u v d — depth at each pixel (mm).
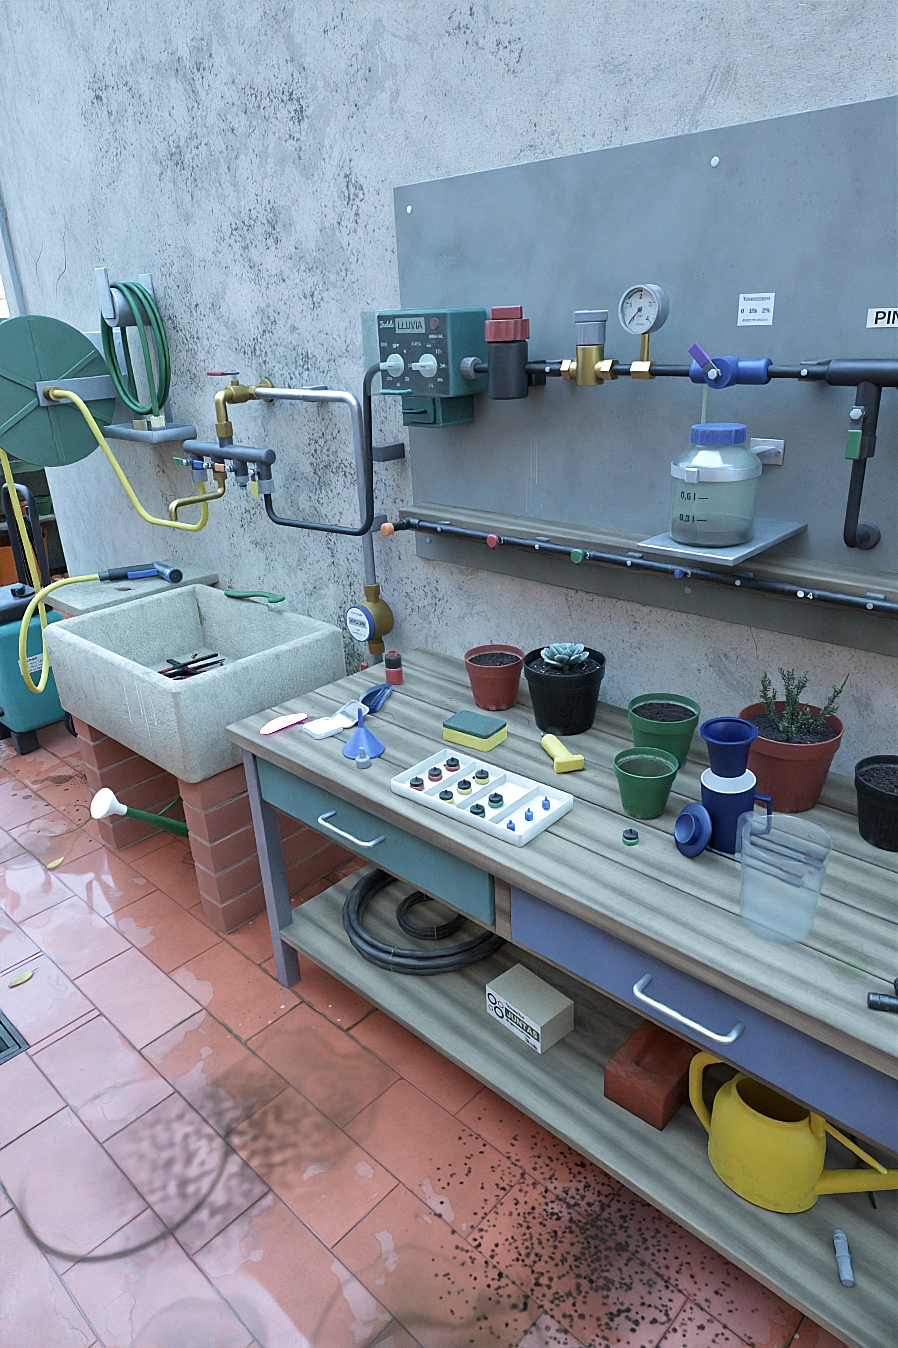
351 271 1716
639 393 1359
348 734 1529
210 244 1994
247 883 1977
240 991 1806
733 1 1106
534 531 1491
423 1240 1305
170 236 2086
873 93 1036
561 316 1411
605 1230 1306
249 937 1961
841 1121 936
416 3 1425
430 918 1758
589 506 1491
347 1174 1412
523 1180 1387
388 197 1592
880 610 1115
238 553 2332
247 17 1691
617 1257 1269
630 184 1263
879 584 1137
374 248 1654
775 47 1091
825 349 1153
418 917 1762
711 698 1456
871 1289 1069
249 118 1779
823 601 1164
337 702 1657
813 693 1331
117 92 2055
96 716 2034
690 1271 1246
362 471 1802
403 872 1371
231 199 1895
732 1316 1189
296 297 1851
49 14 2146
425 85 1464
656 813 1230
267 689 1873
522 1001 1456
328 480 1971
